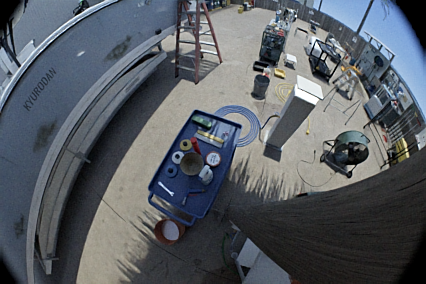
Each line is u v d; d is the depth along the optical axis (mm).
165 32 1852
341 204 88
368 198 54
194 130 1256
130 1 890
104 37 968
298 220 153
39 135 669
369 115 2083
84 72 991
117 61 1369
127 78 2022
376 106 1718
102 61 1151
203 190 997
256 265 620
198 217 881
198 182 1045
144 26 1391
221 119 1257
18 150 394
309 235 109
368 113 2112
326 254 68
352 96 2269
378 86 1837
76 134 1448
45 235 783
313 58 3023
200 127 1266
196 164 1107
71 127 1116
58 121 894
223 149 1154
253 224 347
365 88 2672
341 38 4599
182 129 1218
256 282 575
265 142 1996
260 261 651
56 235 1255
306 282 77
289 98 1261
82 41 741
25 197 458
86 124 1584
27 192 502
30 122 516
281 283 535
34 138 605
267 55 2870
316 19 6182
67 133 1078
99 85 1299
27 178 523
